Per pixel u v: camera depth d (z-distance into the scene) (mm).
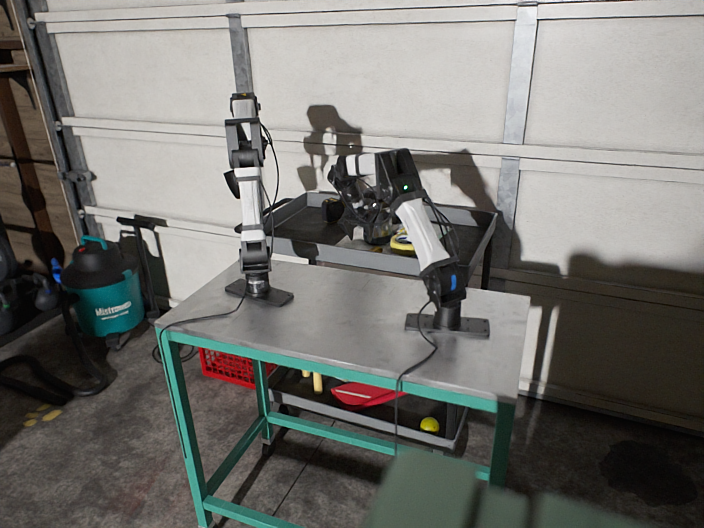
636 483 1840
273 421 1909
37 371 2497
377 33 1914
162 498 1840
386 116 2029
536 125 1819
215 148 2432
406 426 1905
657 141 1688
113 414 2246
